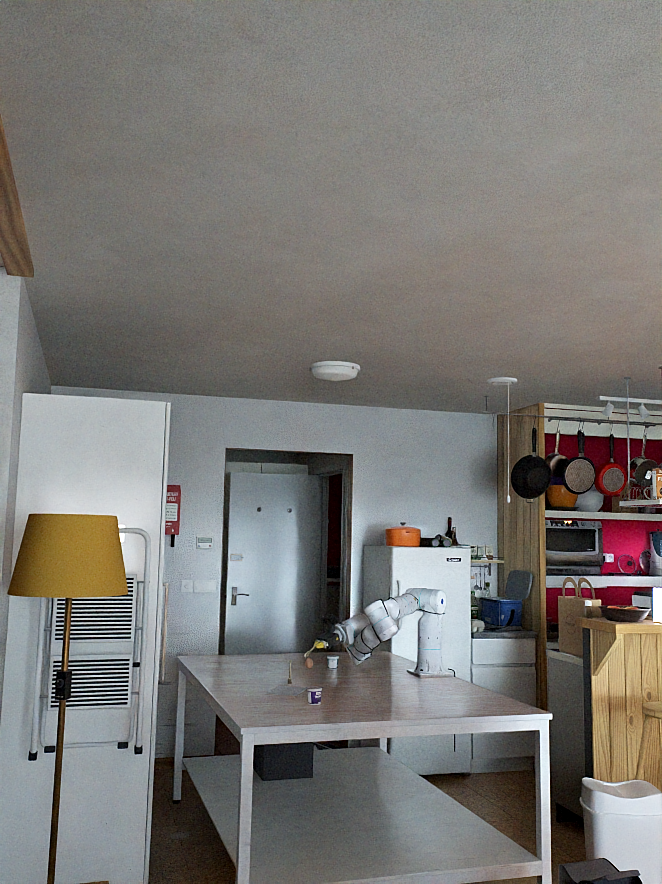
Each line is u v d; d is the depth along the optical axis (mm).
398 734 3292
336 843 3553
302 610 7079
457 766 5370
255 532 7050
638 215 2469
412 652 5363
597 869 2960
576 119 1919
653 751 4404
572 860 4068
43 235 2734
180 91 1831
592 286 3153
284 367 4767
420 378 5011
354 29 1597
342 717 3317
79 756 3300
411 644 5367
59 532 2683
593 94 1812
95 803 3300
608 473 5851
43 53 1704
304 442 5958
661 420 6103
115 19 1586
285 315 3646
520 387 5241
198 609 5638
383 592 5522
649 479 5849
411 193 2337
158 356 4545
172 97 1857
